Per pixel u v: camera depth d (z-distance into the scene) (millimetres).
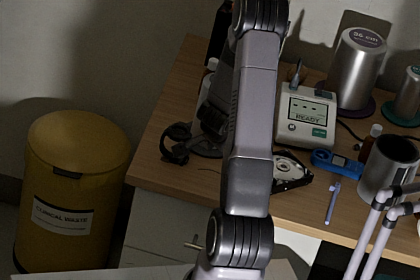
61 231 2792
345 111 2574
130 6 2703
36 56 2837
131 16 2720
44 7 2742
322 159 2372
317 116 2422
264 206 1671
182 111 2423
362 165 2392
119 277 2063
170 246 2342
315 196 2296
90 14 2735
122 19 2729
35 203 2770
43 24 2774
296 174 2302
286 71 2670
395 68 2697
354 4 2597
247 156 1656
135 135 2945
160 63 2792
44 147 2684
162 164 2253
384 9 2603
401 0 2582
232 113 1689
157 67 2801
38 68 2859
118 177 2754
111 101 2888
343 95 2558
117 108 2899
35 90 2904
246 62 1662
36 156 2686
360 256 1809
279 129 2384
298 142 2397
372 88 2580
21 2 2744
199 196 2205
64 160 2666
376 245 1741
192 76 2547
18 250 2924
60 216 2761
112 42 2775
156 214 2293
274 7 1664
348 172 2375
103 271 2065
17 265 2945
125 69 2820
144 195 2266
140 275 2081
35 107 2938
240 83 1665
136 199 2276
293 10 2641
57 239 2811
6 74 2886
